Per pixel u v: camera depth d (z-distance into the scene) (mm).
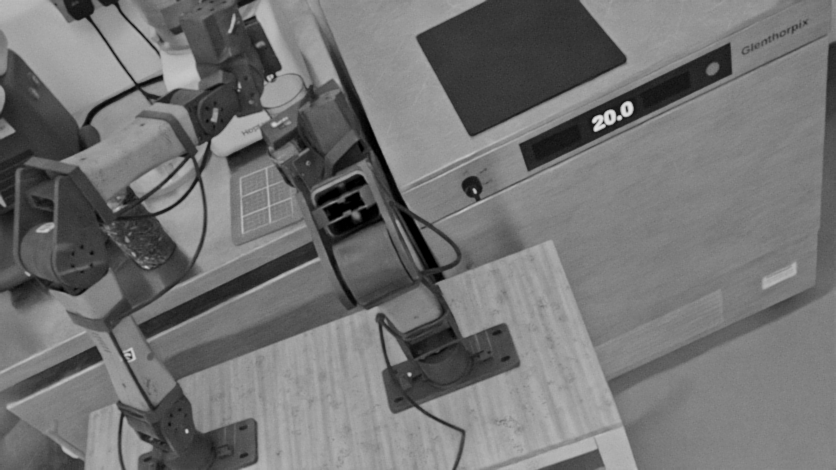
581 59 1381
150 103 1712
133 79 1741
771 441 1873
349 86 1847
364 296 809
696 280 1773
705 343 2061
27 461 1901
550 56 1410
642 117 1395
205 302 1445
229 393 1268
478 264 1537
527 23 1480
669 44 1340
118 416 1314
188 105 1024
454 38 1523
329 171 1076
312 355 1258
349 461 1132
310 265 1424
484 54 1469
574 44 1408
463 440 1083
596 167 1449
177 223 1463
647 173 1497
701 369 2025
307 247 1442
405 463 1103
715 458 1891
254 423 1208
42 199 943
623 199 1527
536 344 1143
